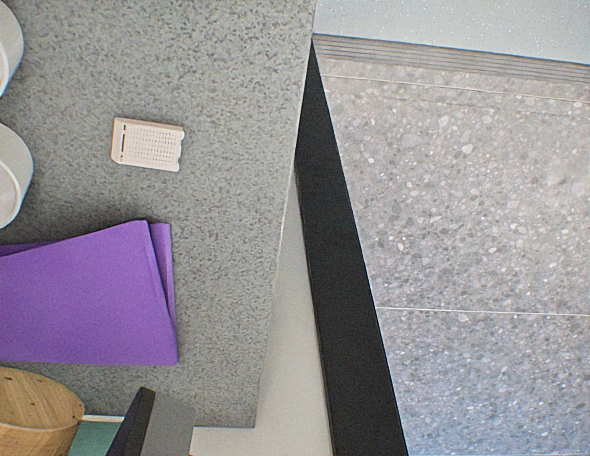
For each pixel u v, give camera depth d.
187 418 0.080
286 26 0.400
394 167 1.556
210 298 0.514
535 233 1.694
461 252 1.710
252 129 0.437
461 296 1.794
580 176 1.606
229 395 0.576
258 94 0.424
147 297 0.483
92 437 0.565
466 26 1.377
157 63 0.407
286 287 0.756
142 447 0.073
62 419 0.074
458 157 1.553
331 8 1.338
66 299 0.479
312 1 0.393
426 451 2.165
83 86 0.412
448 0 1.344
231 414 0.590
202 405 0.581
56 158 0.438
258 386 0.572
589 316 1.876
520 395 2.044
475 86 1.455
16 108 0.416
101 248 0.459
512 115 1.501
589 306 1.853
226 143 0.441
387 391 0.642
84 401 0.569
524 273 1.766
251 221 0.477
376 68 1.417
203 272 0.499
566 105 1.495
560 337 1.914
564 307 1.848
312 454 0.589
